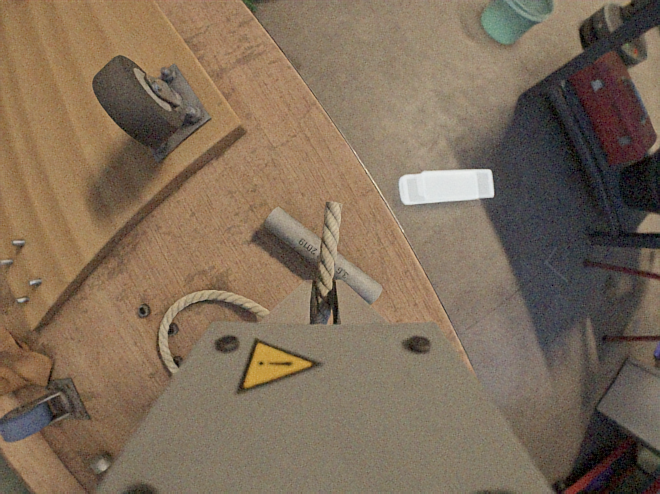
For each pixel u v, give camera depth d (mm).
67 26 210
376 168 1124
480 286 1153
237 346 63
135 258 253
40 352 266
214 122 219
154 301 256
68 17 209
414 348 61
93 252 229
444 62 1079
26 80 215
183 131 217
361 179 245
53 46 212
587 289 1146
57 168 223
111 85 125
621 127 738
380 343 65
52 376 268
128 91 130
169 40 213
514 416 1204
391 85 1095
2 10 205
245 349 63
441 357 58
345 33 1077
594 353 1173
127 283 255
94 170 223
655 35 991
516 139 1099
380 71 1090
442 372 53
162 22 211
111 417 270
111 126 220
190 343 259
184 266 253
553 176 1108
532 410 1201
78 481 284
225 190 247
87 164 223
